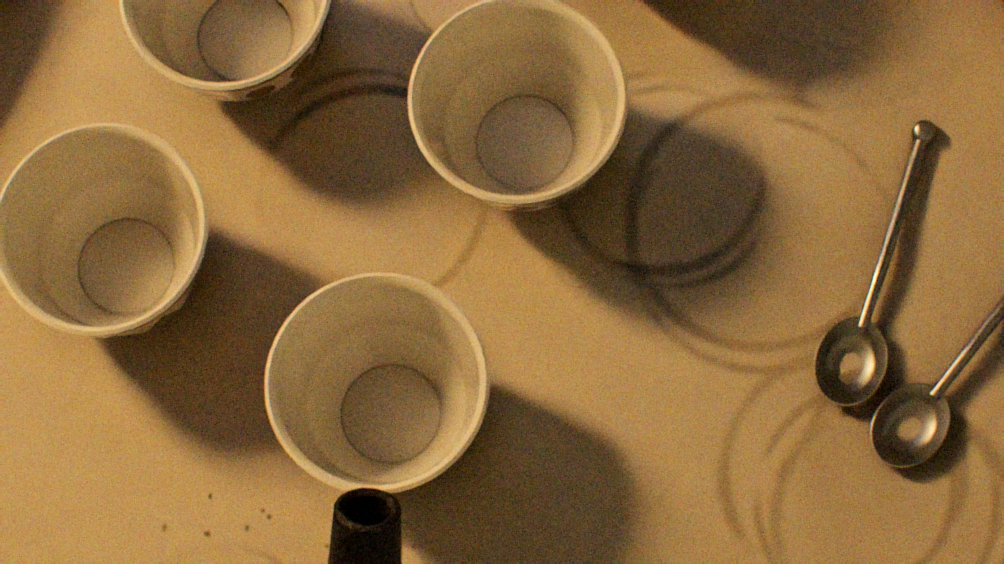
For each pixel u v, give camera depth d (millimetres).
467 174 806
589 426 797
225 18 835
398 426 796
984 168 812
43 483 803
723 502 788
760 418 795
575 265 811
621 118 774
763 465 791
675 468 792
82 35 841
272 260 817
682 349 802
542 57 811
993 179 811
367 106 829
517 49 809
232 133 829
